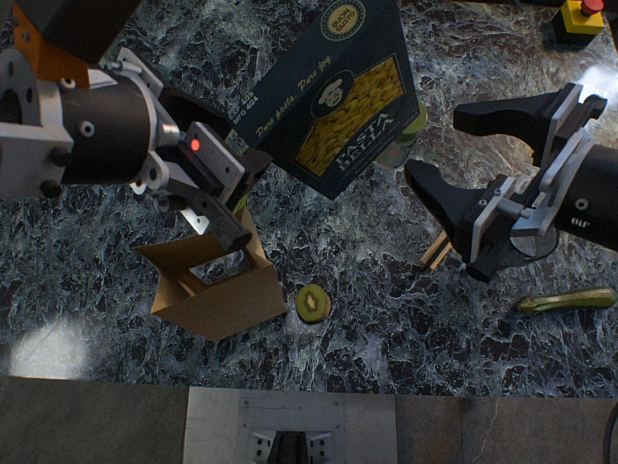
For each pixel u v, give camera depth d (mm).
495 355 608
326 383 592
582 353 611
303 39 264
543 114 254
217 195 201
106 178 186
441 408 1268
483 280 223
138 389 1271
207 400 830
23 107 152
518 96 760
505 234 229
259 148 272
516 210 217
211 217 194
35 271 637
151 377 590
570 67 786
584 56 796
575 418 1263
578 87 260
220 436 809
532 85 769
